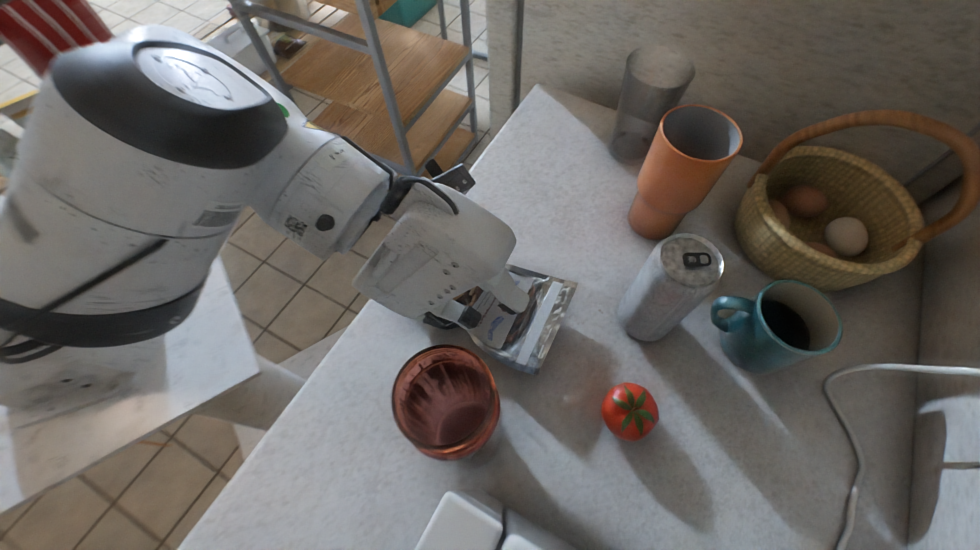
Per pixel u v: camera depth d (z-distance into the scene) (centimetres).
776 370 45.5
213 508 41.0
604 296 52.4
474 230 27.0
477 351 48.8
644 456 43.5
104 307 22.4
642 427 40.9
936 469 40.4
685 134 49.0
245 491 41.7
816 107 58.5
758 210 49.6
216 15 235.7
